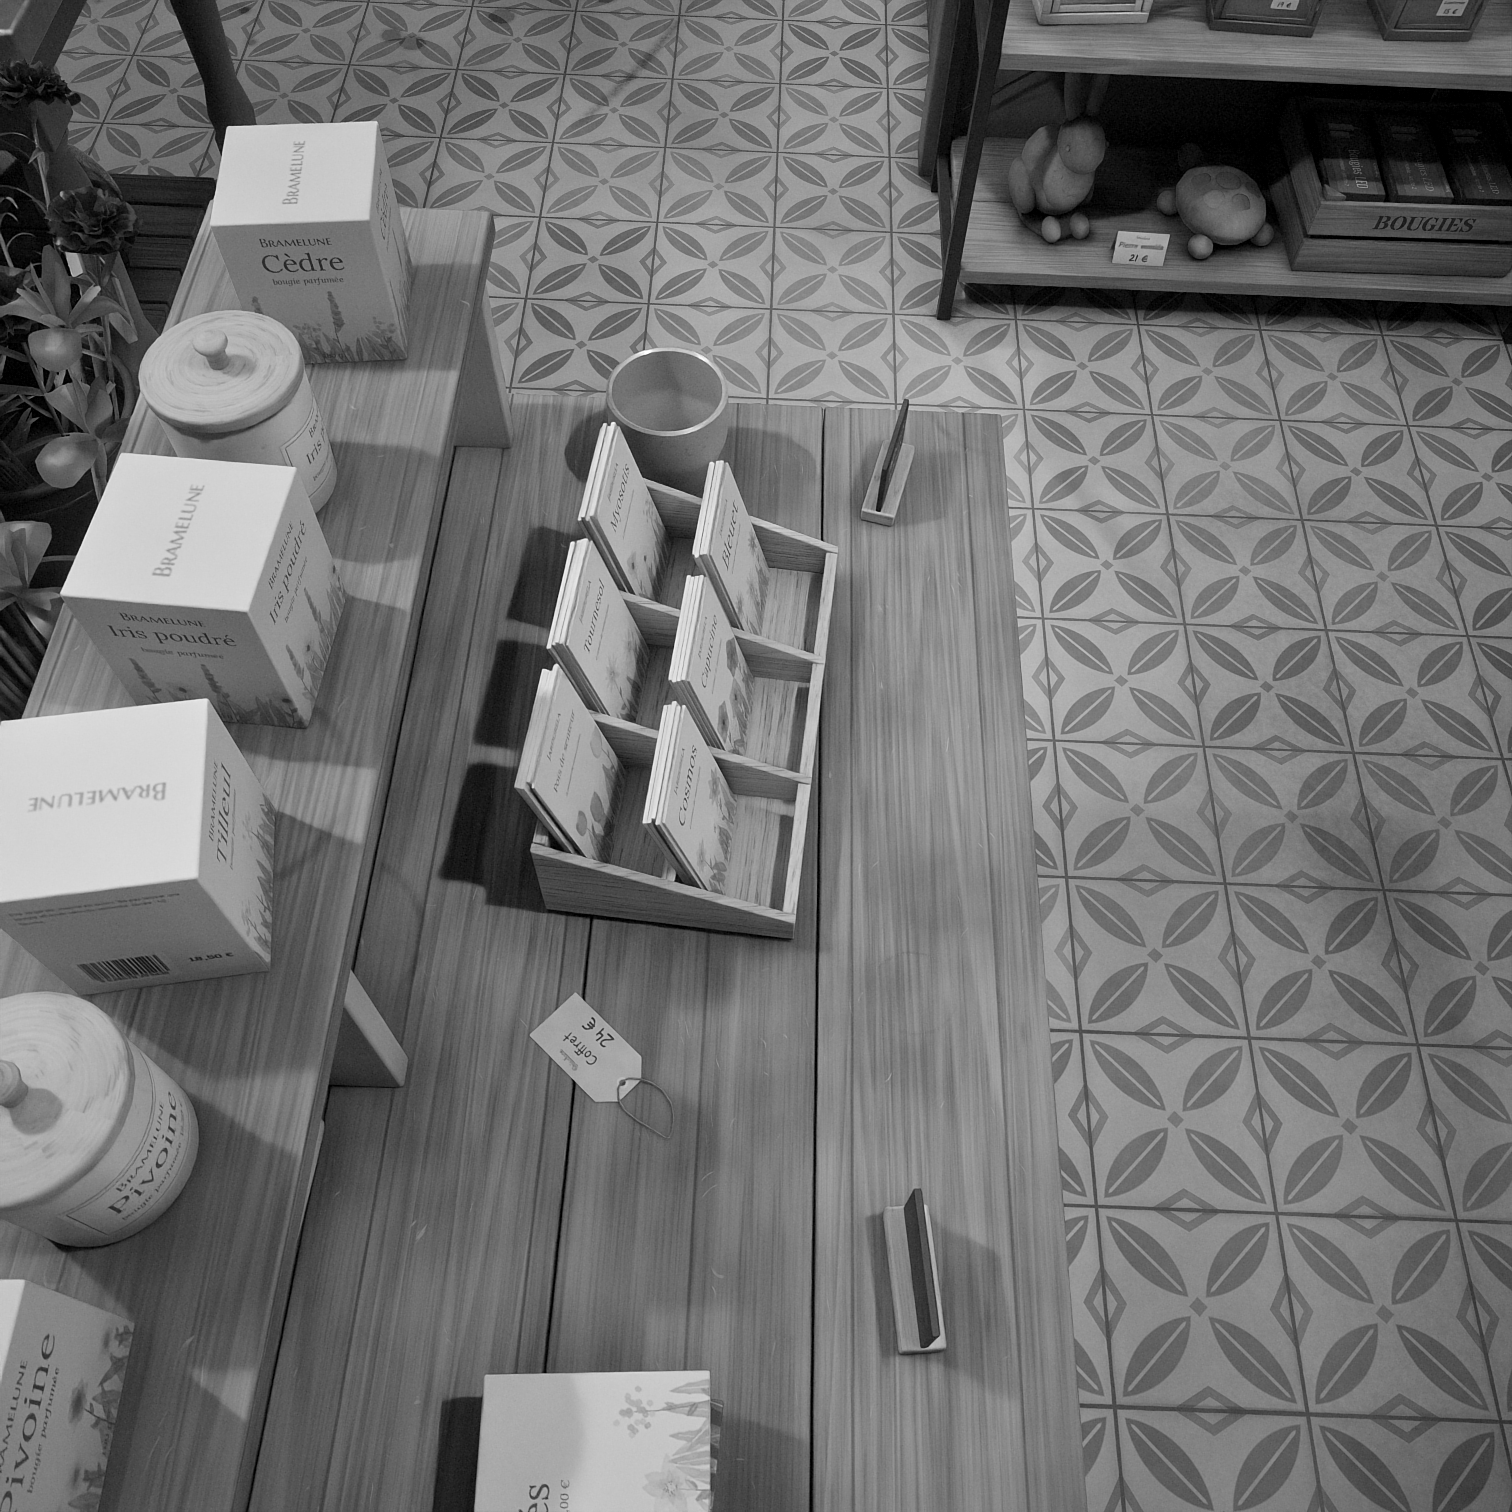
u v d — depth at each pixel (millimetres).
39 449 1449
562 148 2404
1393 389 2153
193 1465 501
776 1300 713
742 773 834
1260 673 1868
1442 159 2125
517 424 1022
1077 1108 1554
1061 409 2112
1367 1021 1616
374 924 814
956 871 842
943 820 860
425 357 792
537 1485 607
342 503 735
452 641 920
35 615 850
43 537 864
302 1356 693
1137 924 1673
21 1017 494
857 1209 737
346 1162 743
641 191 2350
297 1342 697
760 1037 785
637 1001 794
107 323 1193
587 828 778
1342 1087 1575
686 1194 739
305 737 660
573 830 758
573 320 2185
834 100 2494
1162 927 1672
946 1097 770
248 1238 542
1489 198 2053
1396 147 2110
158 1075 526
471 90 2481
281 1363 691
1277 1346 1431
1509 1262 1480
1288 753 1804
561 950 809
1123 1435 1384
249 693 637
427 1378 690
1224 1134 1544
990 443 1024
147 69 2489
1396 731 1826
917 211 2342
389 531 726
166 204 2053
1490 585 1957
